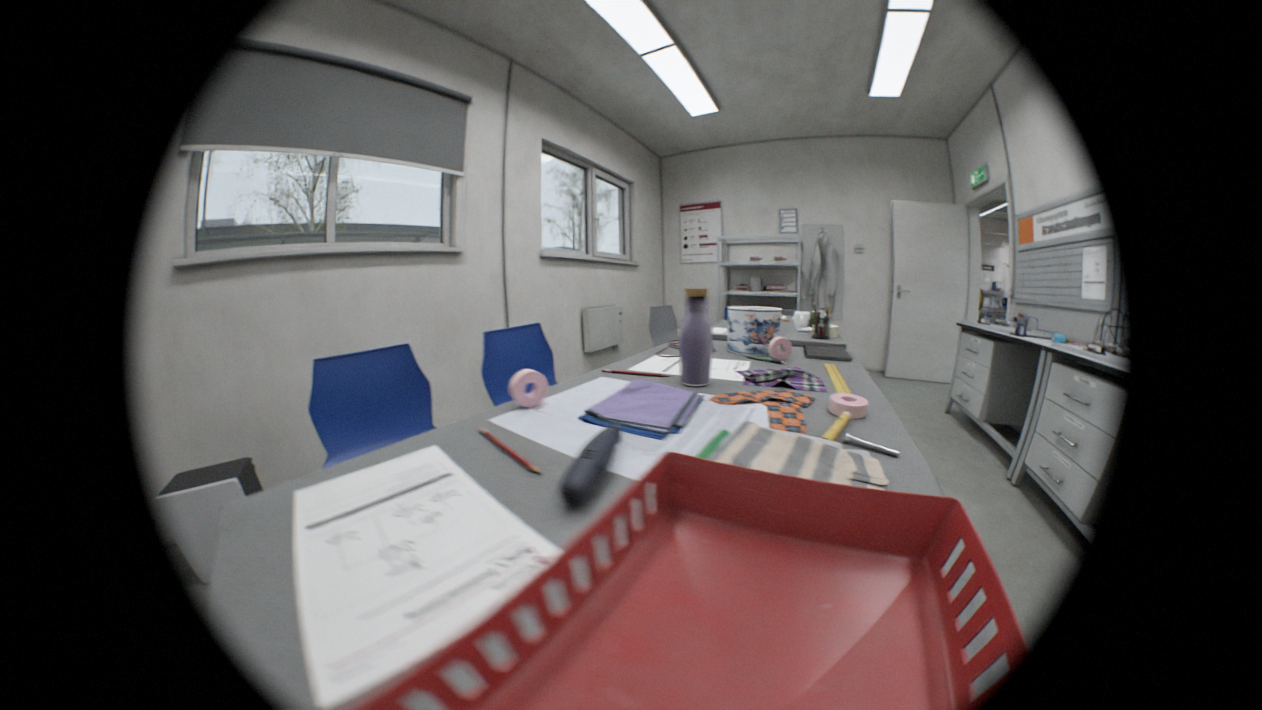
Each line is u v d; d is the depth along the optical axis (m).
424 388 0.948
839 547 0.194
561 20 1.455
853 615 0.132
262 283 0.877
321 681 0.072
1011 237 1.350
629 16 1.422
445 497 0.283
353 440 0.760
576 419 0.503
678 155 4.005
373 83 1.075
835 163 2.961
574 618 0.159
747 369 0.782
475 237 1.945
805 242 3.394
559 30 1.558
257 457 0.863
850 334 3.308
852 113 2.294
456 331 1.912
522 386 0.537
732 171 3.674
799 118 2.654
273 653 0.070
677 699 0.104
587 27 1.553
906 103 1.812
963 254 2.167
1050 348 0.685
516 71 1.901
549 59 1.891
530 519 0.264
